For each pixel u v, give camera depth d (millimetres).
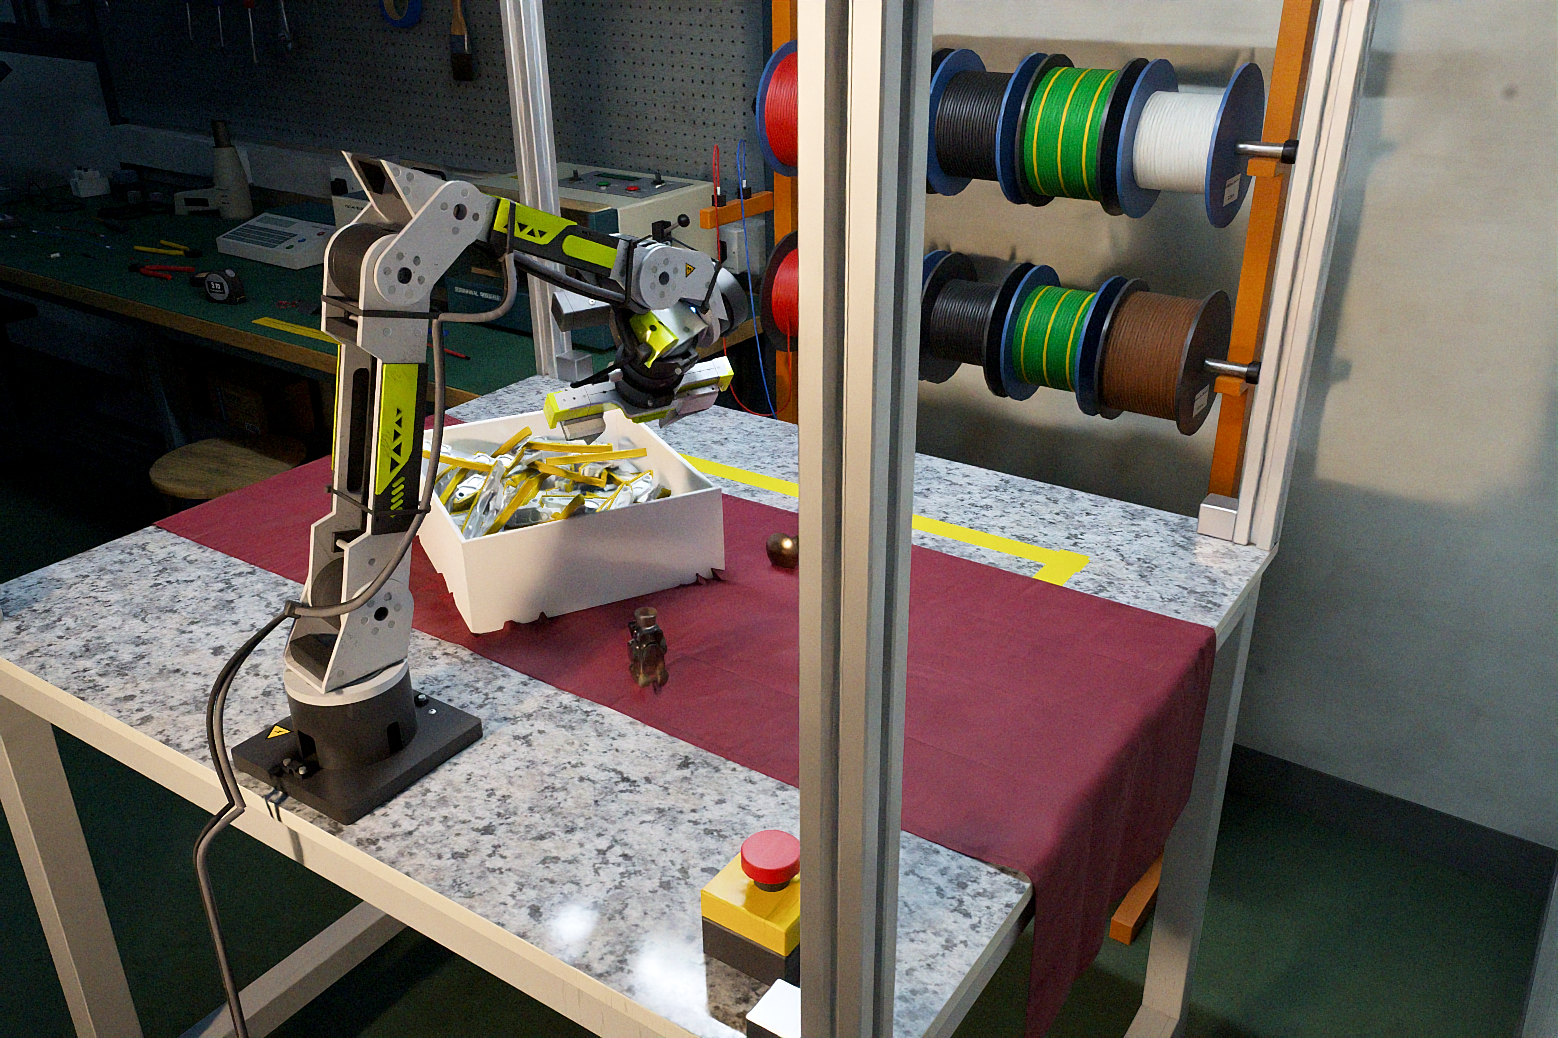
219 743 973
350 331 931
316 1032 1930
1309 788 2336
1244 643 1425
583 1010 874
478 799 1002
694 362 1155
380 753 1019
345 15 3031
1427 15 1809
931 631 1224
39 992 2012
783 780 1018
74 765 2538
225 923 2138
